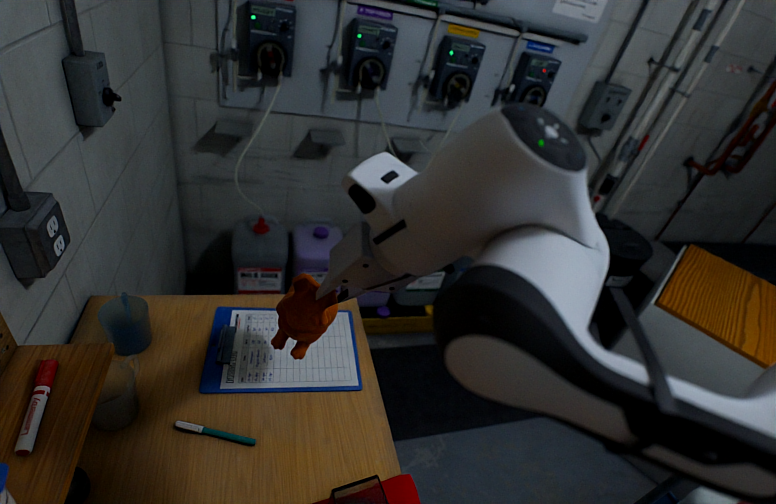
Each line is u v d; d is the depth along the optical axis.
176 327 0.861
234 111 1.720
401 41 1.688
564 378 0.234
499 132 0.268
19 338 0.620
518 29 1.766
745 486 0.223
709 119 2.351
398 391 1.883
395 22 1.637
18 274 0.605
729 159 2.603
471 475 1.634
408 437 1.714
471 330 0.247
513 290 0.245
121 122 1.076
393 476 0.700
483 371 0.250
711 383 1.488
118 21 1.025
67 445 0.487
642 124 2.045
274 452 0.692
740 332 1.474
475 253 0.351
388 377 1.937
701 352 1.482
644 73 2.059
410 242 0.352
